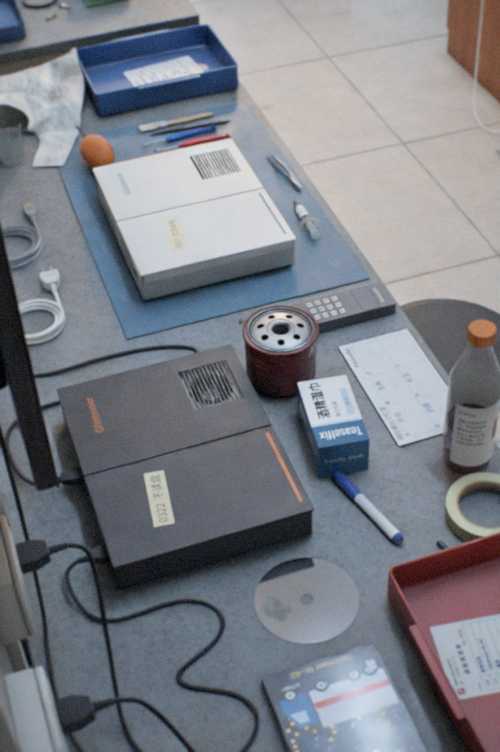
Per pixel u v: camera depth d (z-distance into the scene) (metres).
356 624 1.271
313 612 1.284
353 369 1.577
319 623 1.273
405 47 3.878
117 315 1.684
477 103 3.579
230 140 1.927
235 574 1.330
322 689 1.196
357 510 1.393
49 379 1.592
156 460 1.394
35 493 1.436
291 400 1.540
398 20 4.035
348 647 1.249
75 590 1.322
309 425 1.440
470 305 2.064
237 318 1.672
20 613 1.060
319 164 3.351
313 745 1.148
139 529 1.314
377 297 1.662
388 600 1.293
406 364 1.580
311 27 4.019
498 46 3.482
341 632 1.262
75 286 1.745
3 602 1.042
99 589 1.120
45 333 1.643
